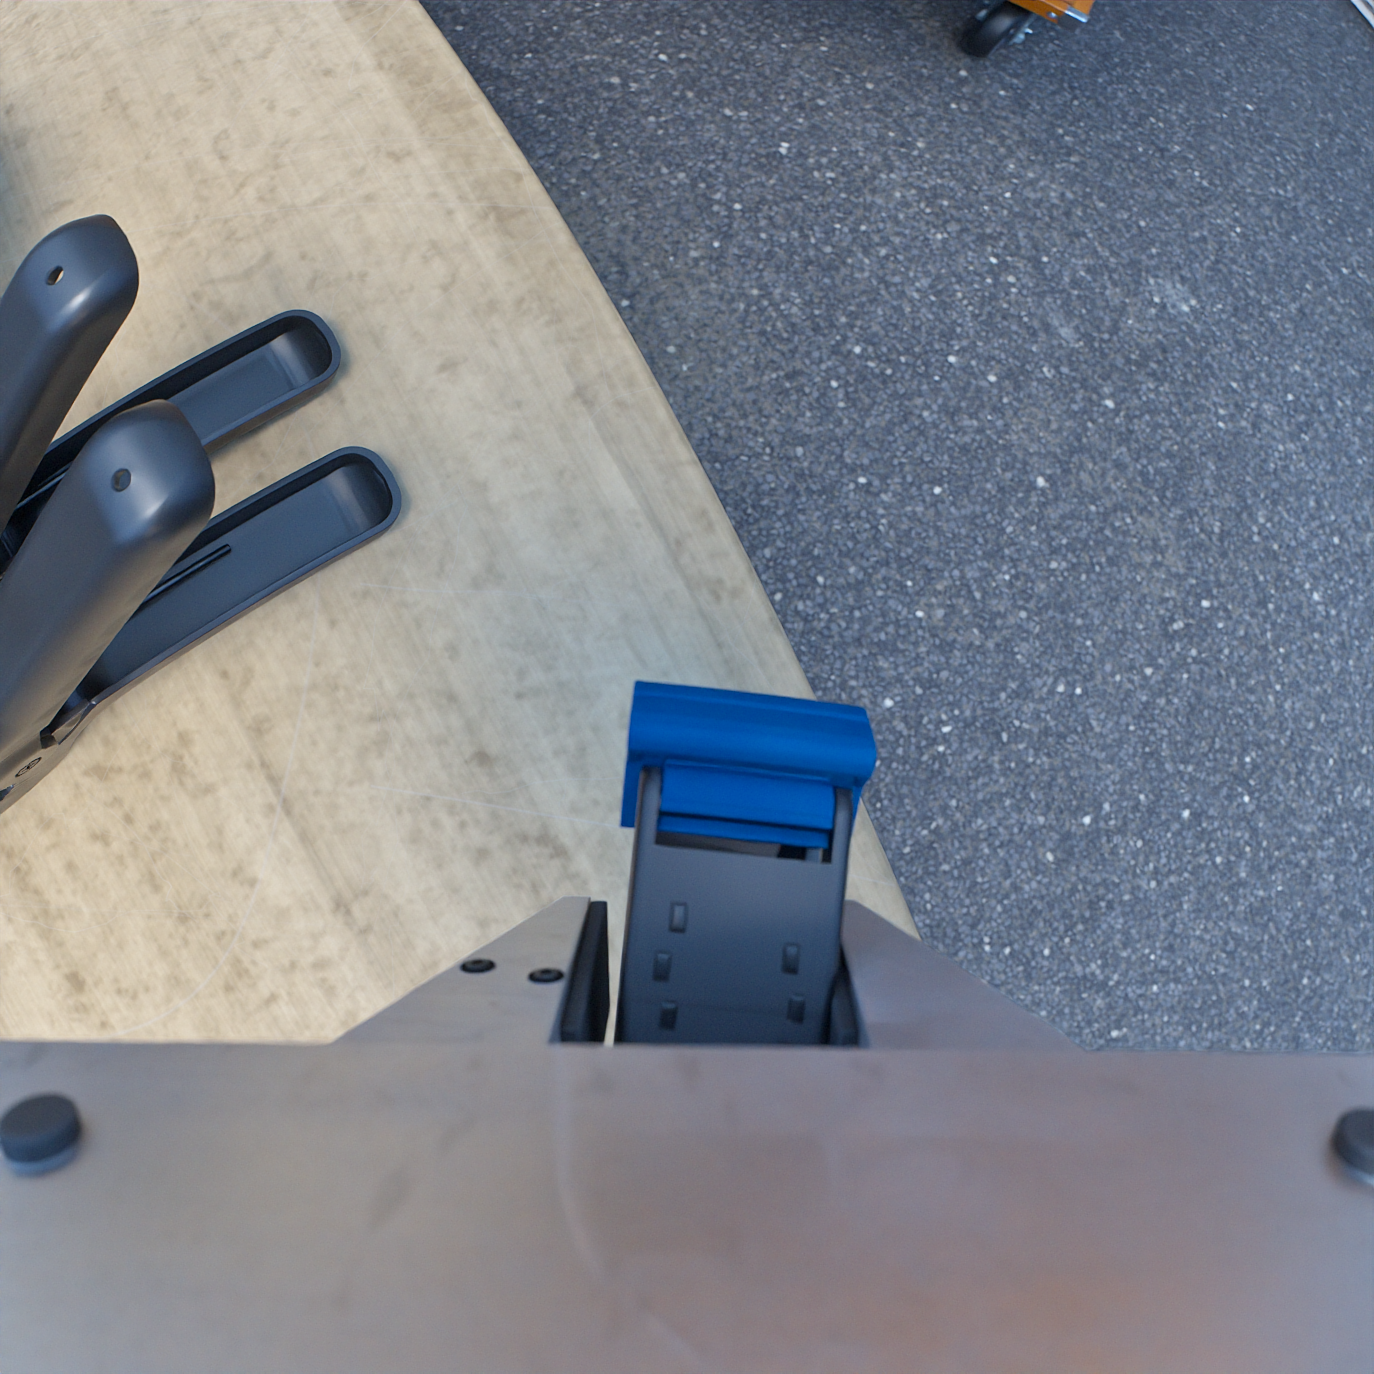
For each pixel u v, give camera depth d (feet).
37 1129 0.198
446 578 0.735
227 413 0.647
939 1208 0.191
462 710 0.770
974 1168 0.201
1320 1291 0.166
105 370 0.634
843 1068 0.232
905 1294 0.172
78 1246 0.177
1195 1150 0.204
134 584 0.429
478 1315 0.168
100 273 0.337
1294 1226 0.182
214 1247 0.179
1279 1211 0.186
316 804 0.781
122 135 0.543
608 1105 0.220
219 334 0.640
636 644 0.767
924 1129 0.212
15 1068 0.231
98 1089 0.223
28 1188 0.191
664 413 0.707
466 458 0.704
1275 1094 0.222
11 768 0.595
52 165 0.540
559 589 0.747
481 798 0.794
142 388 0.587
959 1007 0.351
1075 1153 0.205
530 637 0.757
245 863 0.790
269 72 0.543
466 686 0.764
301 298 0.639
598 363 0.687
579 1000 0.369
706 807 0.358
